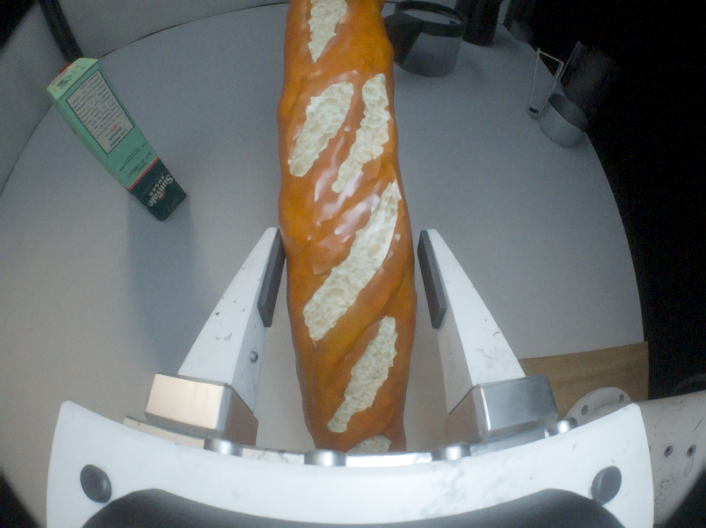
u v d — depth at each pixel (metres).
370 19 0.077
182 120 0.313
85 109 0.121
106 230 0.257
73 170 0.297
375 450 0.097
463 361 0.061
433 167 0.280
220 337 0.063
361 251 0.085
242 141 0.294
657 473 0.058
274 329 0.224
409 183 0.272
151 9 0.399
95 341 0.213
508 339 0.220
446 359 0.073
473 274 0.240
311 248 0.083
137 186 0.205
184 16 0.445
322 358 0.086
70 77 0.103
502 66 0.366
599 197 0.276
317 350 0.087
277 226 0.256
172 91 0.342
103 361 0.206
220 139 0.296
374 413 0.090
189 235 0.253
